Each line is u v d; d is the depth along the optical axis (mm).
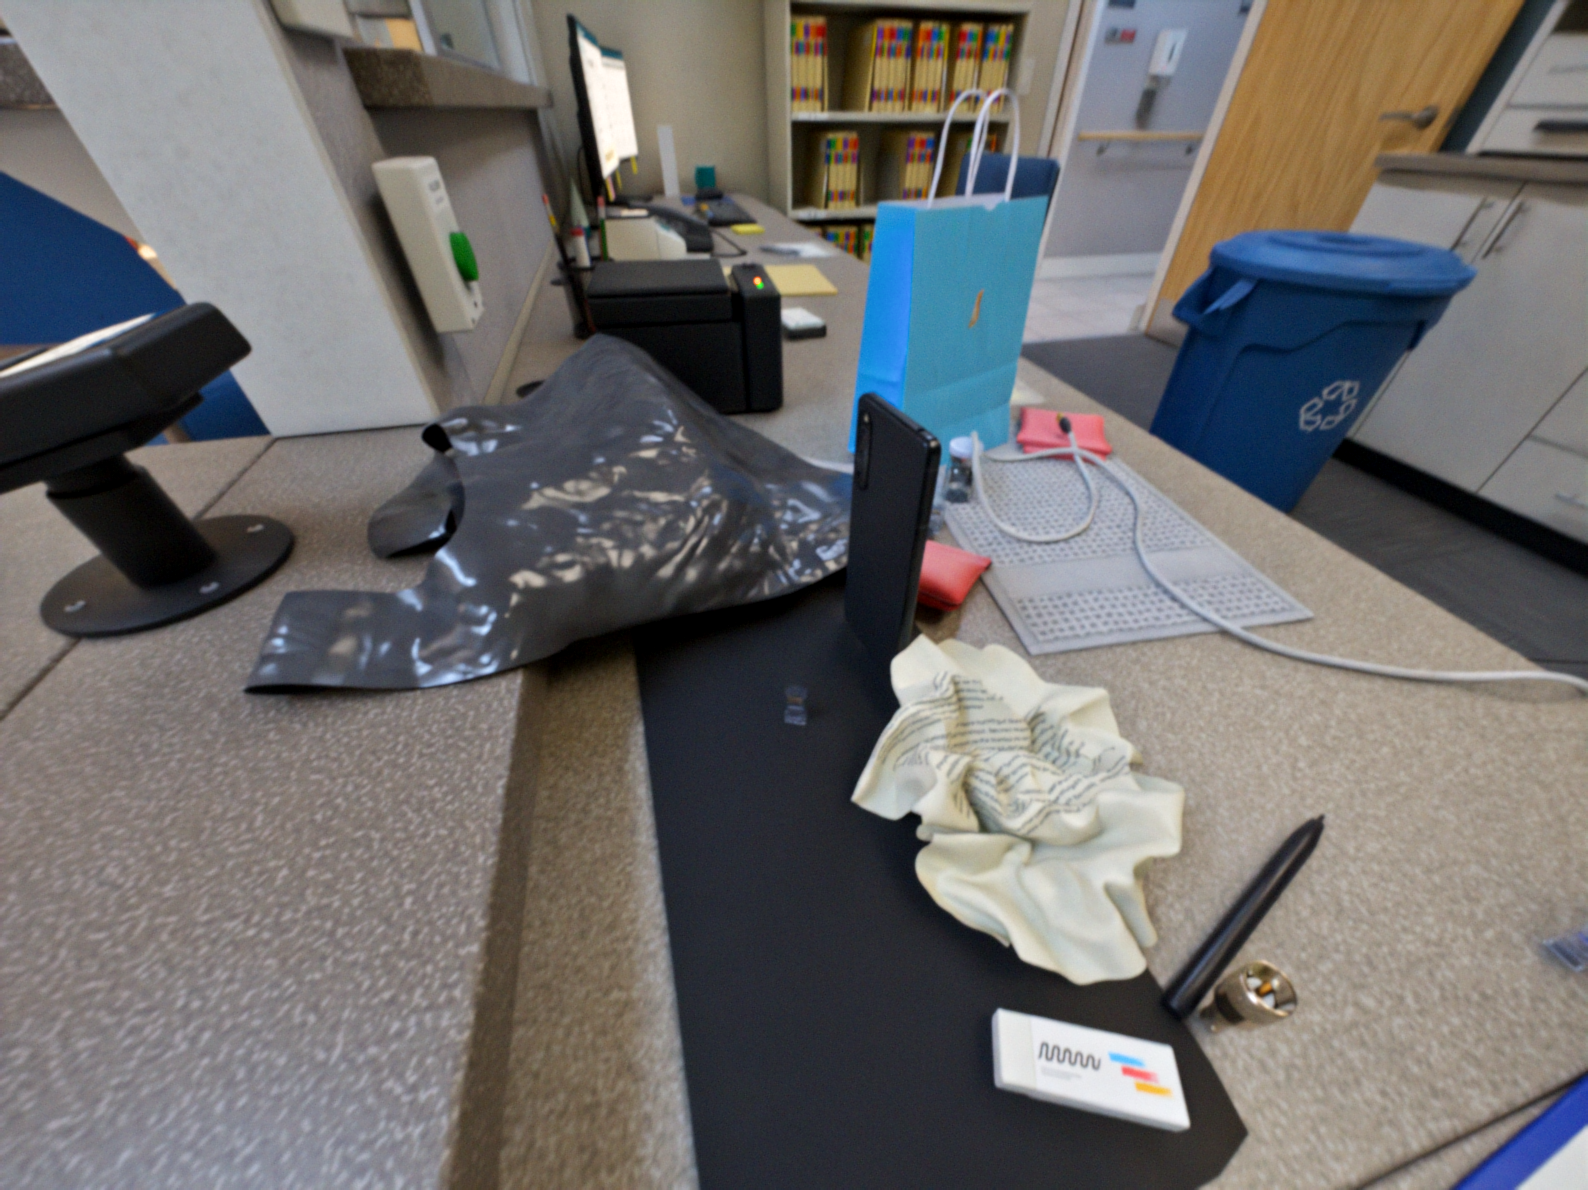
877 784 285
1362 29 2184
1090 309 3812
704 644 366
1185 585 416
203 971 177
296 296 407
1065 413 616
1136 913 224
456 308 467
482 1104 165
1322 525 1829
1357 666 354
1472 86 1954
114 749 238
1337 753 311
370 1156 146
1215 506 505
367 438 463
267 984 175
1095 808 244
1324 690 345
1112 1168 186
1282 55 2454
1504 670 358
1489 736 320
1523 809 286
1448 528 1820
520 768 244
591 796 289
